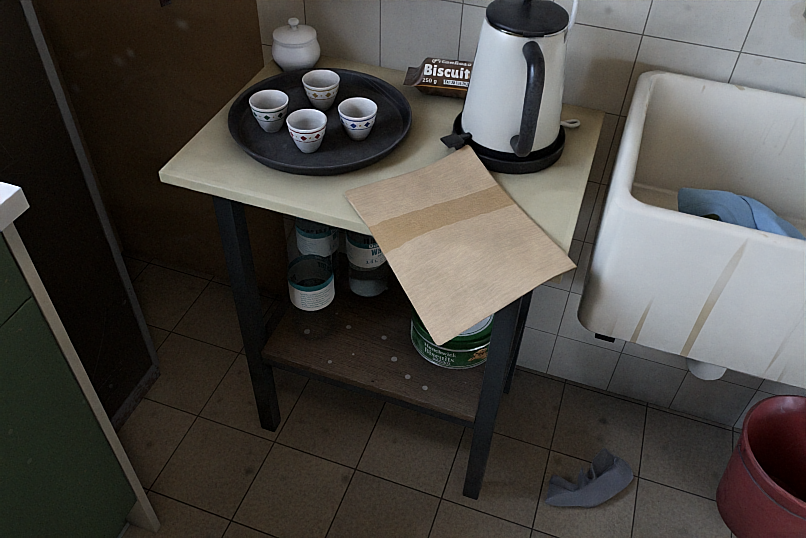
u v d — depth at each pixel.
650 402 1.689
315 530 1.444
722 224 0.846
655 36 1.108
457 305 0.931
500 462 1.567
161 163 1.719
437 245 0.952
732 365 0.979
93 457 1.146
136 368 1.584
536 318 1.627
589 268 1.022
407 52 1.276
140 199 1.842
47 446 1.026
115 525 1.267
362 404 1.668
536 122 0.957
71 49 1.564
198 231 1.850
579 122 1.163
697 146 1.162
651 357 1.586
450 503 1.494
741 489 1.376
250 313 1.314
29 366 0.946
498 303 0.919
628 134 0.986
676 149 1.178
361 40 1.291
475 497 1.492
